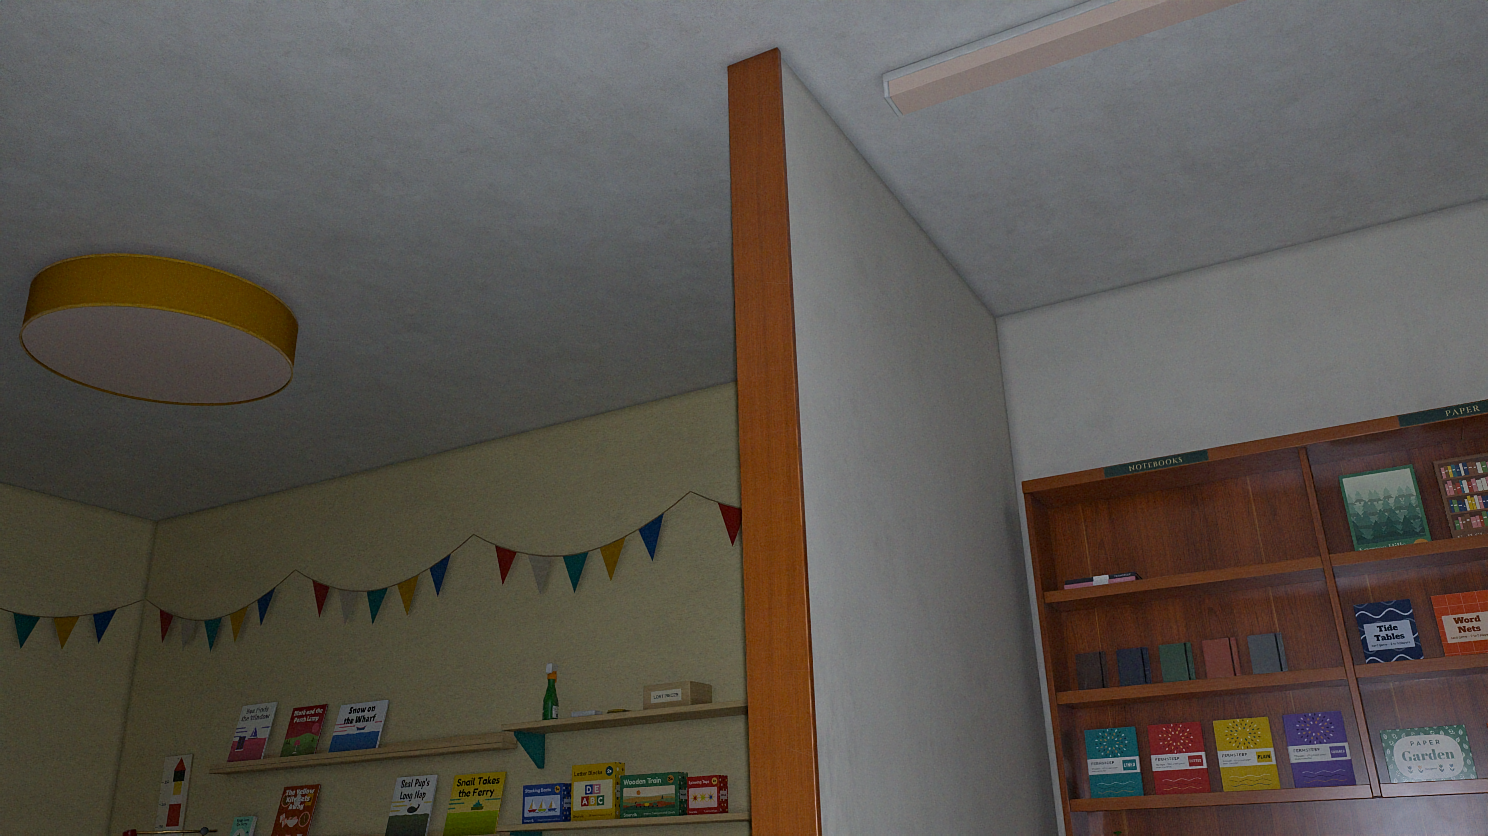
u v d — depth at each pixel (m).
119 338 3.628
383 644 5.098
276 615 5.492
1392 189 3.392
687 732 4.228
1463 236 3.458
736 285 2.558
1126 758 3.413
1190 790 3.293
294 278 3.701
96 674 5.718
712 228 3.486
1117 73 2.847
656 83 2.830
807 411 2.456
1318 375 3.539
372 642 5.134
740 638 4.239
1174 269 3.821
